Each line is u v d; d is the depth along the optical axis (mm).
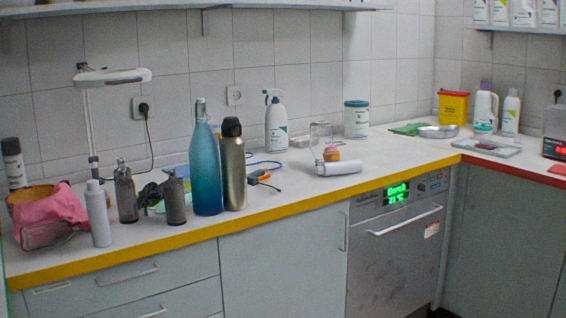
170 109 1689
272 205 1307
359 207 1535
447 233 1932
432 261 1913
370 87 2279
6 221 1193
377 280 1701
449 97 2263
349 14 2089
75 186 1495
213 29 1712
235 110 1856
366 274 1650
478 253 1839
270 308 1405
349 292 1618
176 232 1137
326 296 1548
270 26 1857
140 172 1625
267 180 1524
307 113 2079
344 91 2181
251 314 1364
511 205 1667
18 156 1258
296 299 1464
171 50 1634
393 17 2267
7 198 1131
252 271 1326
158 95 1648
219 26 1723
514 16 1923
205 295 1247
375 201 1577
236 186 1243
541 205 1553
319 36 2017
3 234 1106
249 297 1343
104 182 1524
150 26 1564
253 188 1450
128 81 976
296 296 1460
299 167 1659
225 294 1287
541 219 1560
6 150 1230
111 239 1065
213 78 1763
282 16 1878
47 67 1386
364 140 2037
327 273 1521
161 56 1617
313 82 2057
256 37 1831
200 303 1243
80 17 1410
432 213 1732
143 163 1657
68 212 1198
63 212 1176
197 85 1731
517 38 2063
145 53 1579
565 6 1704
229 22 1744
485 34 2216
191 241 1156
